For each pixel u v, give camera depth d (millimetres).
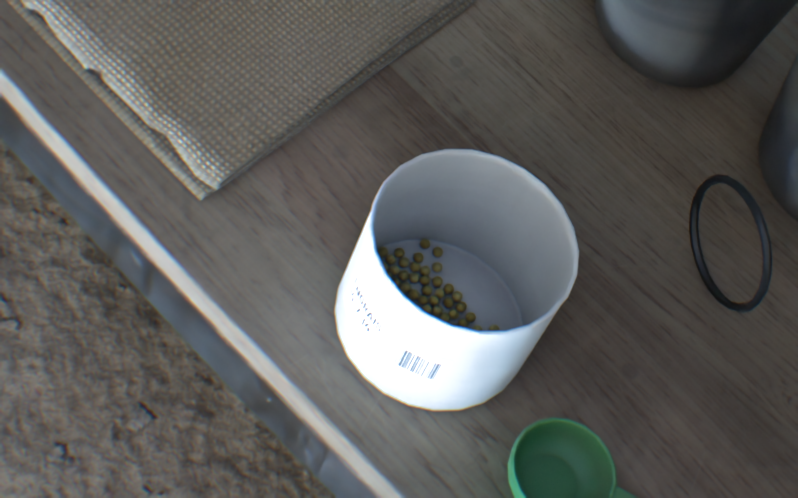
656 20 1028
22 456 1023
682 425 942
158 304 942
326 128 981
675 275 997
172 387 1081
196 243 915
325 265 932
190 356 1097
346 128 985
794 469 947
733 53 1047
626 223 1007
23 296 1083
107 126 938
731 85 1089
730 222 1029
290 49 993
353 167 972
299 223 941
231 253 918
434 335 844
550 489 892
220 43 983
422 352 857
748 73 1099
